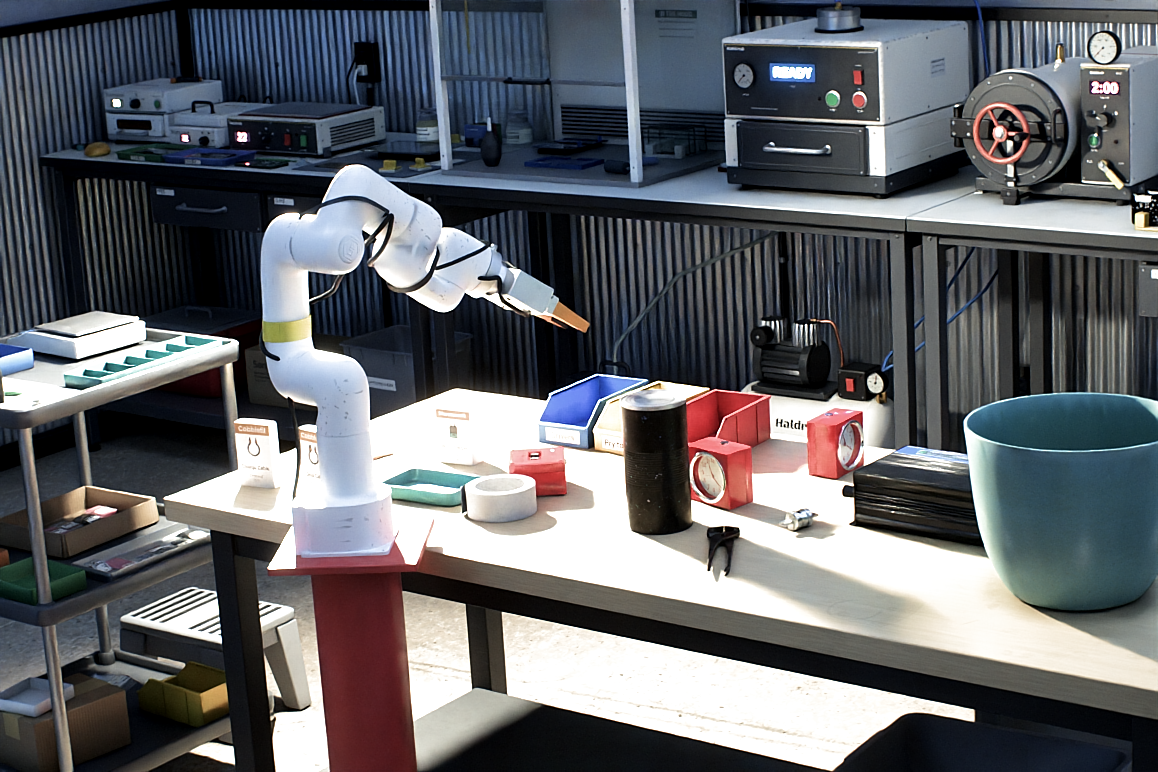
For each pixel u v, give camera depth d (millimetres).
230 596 3870
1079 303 5619
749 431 3921
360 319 7083
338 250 3319
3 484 6713
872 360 6011
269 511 3749
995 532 3094
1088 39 5443
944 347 5157
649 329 6426
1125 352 5573
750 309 6210
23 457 4022
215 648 4740
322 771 4077
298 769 4630
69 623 5535
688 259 6294
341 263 3328
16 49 6738
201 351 4351
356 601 3415
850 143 5271
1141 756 2899
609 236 6435
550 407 4060
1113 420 3241
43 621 4080
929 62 5366
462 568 3477
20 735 4274
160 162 6501
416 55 6711
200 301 7312
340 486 3400
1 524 4485
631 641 5208
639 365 6484
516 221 6622
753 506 3625
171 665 4737
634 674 5016
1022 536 3053
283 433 6509
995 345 5784
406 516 3681
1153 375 5545
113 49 7039
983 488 3092
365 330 7088
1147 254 4792
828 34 5381
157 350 4353
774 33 5464
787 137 5369
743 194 5463
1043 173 5095
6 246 6788
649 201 5487
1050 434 3268
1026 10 5508
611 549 3466
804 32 5449
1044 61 5531
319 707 4939
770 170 5437
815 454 3746
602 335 6534
